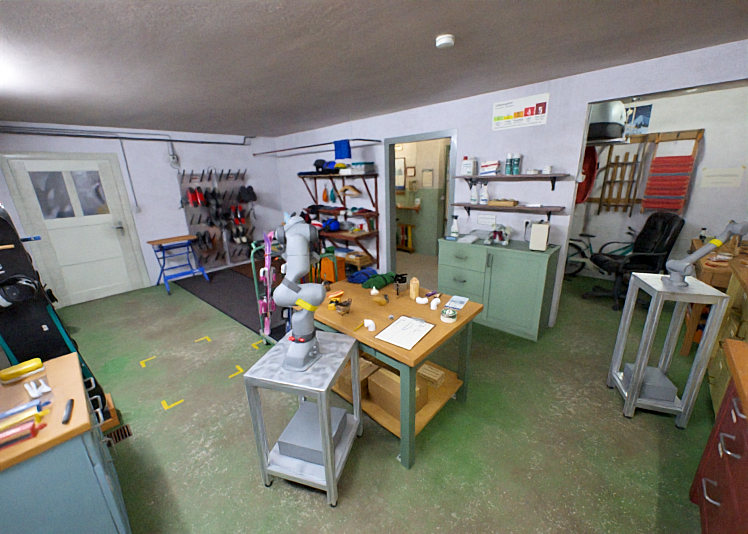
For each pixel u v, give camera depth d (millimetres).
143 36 1568
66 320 3666
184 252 5037
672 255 3810
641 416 1968
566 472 1626
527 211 3008
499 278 2937
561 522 1399
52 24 1418
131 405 2231
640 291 3887
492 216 3260
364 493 1557
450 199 3555
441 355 2696
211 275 5162
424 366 2138
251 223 5801
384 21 1505
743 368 1113
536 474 1621
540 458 1709
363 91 2775
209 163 5083
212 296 4236
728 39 1890
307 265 1454
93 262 4200
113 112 3238
